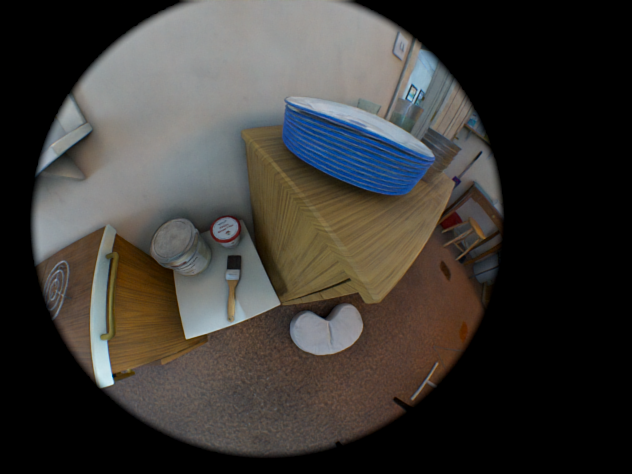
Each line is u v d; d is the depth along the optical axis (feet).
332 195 0.531
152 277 1.344
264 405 1.377
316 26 0.474
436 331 1.720
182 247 1.115
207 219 1.723
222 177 1.347
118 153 0.682
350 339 1.750
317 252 0.608
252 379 1.695
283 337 2.195
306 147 0.548
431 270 2.775
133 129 0.637
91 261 0.641
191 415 1.088
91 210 0.804
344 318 2.021
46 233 0.527
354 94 1.060
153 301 1.174
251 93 0.827
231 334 2.200
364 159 0.396
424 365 1.312
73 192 0.594
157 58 0.395
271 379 1.703
